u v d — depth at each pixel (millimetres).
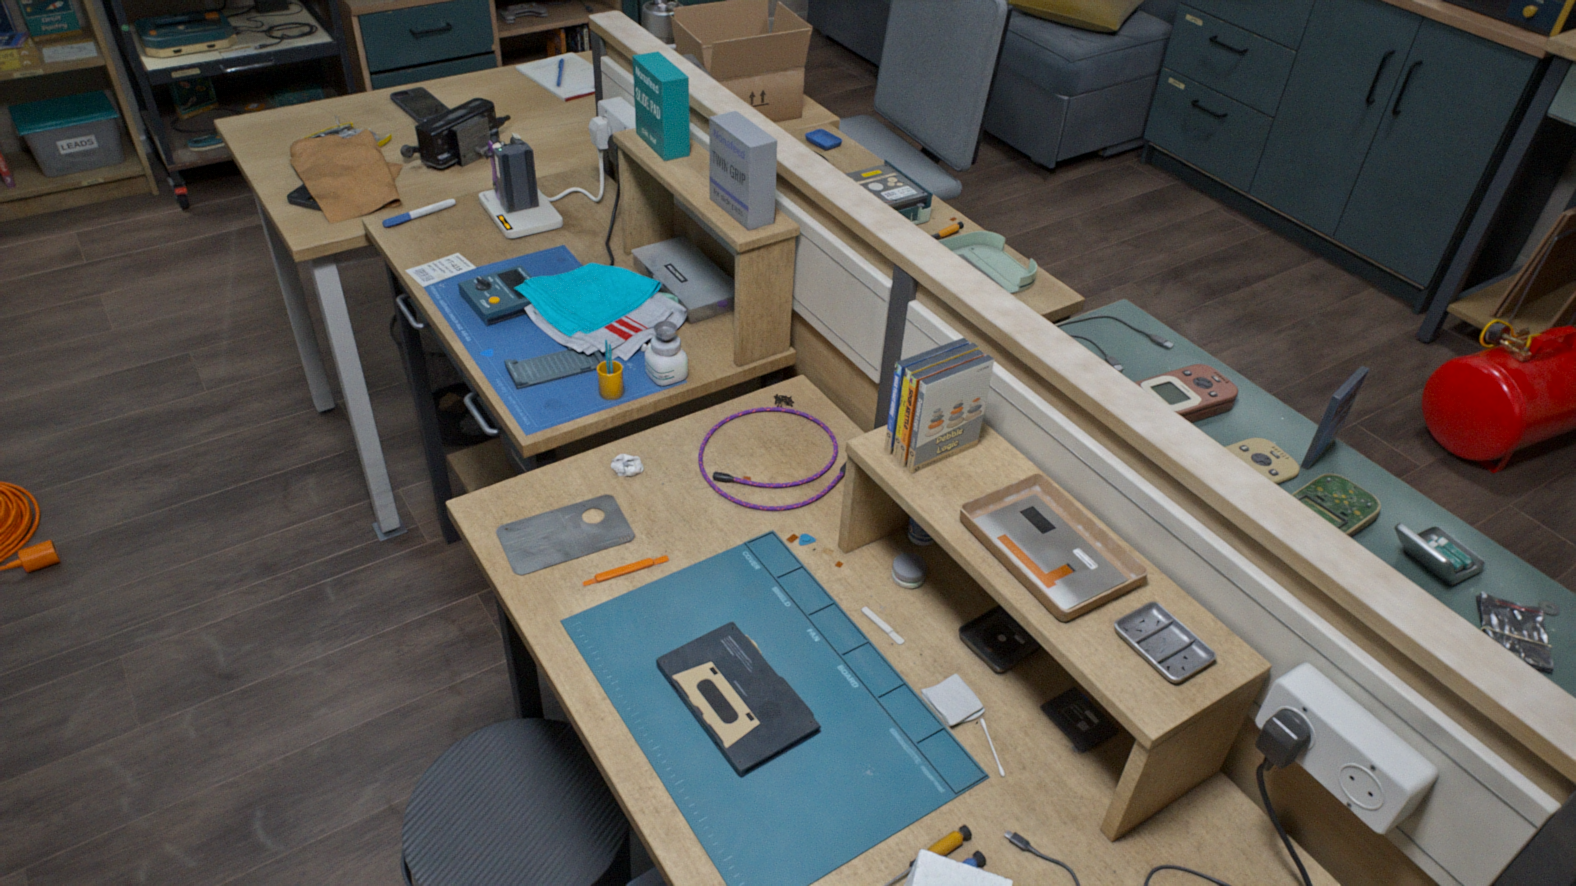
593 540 1446
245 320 3058
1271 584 1099
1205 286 3414
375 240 1931
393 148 2262
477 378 1645
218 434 2702
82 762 2021
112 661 2190
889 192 2086
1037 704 1285
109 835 1919
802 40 2330
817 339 1702
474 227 1967
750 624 1352
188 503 2522
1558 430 2730
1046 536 1228
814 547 1458
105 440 2668
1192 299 3355
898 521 1474
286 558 2411
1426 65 3069
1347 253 3508
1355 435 2897
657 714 1249
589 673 1289
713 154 1584
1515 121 2963
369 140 2196
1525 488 2769
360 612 2308
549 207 2000
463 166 2214
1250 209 3749
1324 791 1137
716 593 1387
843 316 1594
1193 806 1195
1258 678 1111
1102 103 3796
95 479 2567
